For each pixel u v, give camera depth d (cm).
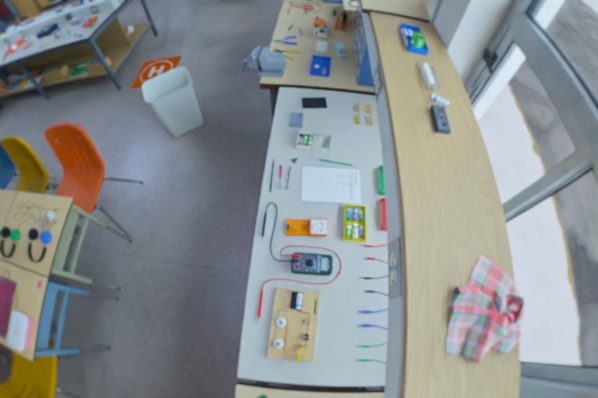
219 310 160.3
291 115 110.6
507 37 56.5
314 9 154.0
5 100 260.5
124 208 188.3
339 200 94.4
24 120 236.9
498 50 61.8
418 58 67.9
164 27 302.4
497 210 47.8
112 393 130.8
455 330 38.1
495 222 46.7
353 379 69.9
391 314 48.4
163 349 147.5
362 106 114.1
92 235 178.0
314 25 142.7
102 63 210.7
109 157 208.8
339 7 156.6
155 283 165.6
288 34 138.8
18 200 113.7
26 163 145.7
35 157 135.5
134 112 231.4
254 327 76.3
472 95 79.2
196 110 202.7
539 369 41.9
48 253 101.9
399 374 39.5
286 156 101.9
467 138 55.5
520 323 38.0
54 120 232.8
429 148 53.7
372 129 108.6
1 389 79.1
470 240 45.1
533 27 45.1
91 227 180.7
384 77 63.5
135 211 187.5
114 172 202.2
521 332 36.7
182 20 308.4
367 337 75.3
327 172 99.1
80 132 128.6
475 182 50.5
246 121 224.1
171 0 344.4
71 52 244.2
